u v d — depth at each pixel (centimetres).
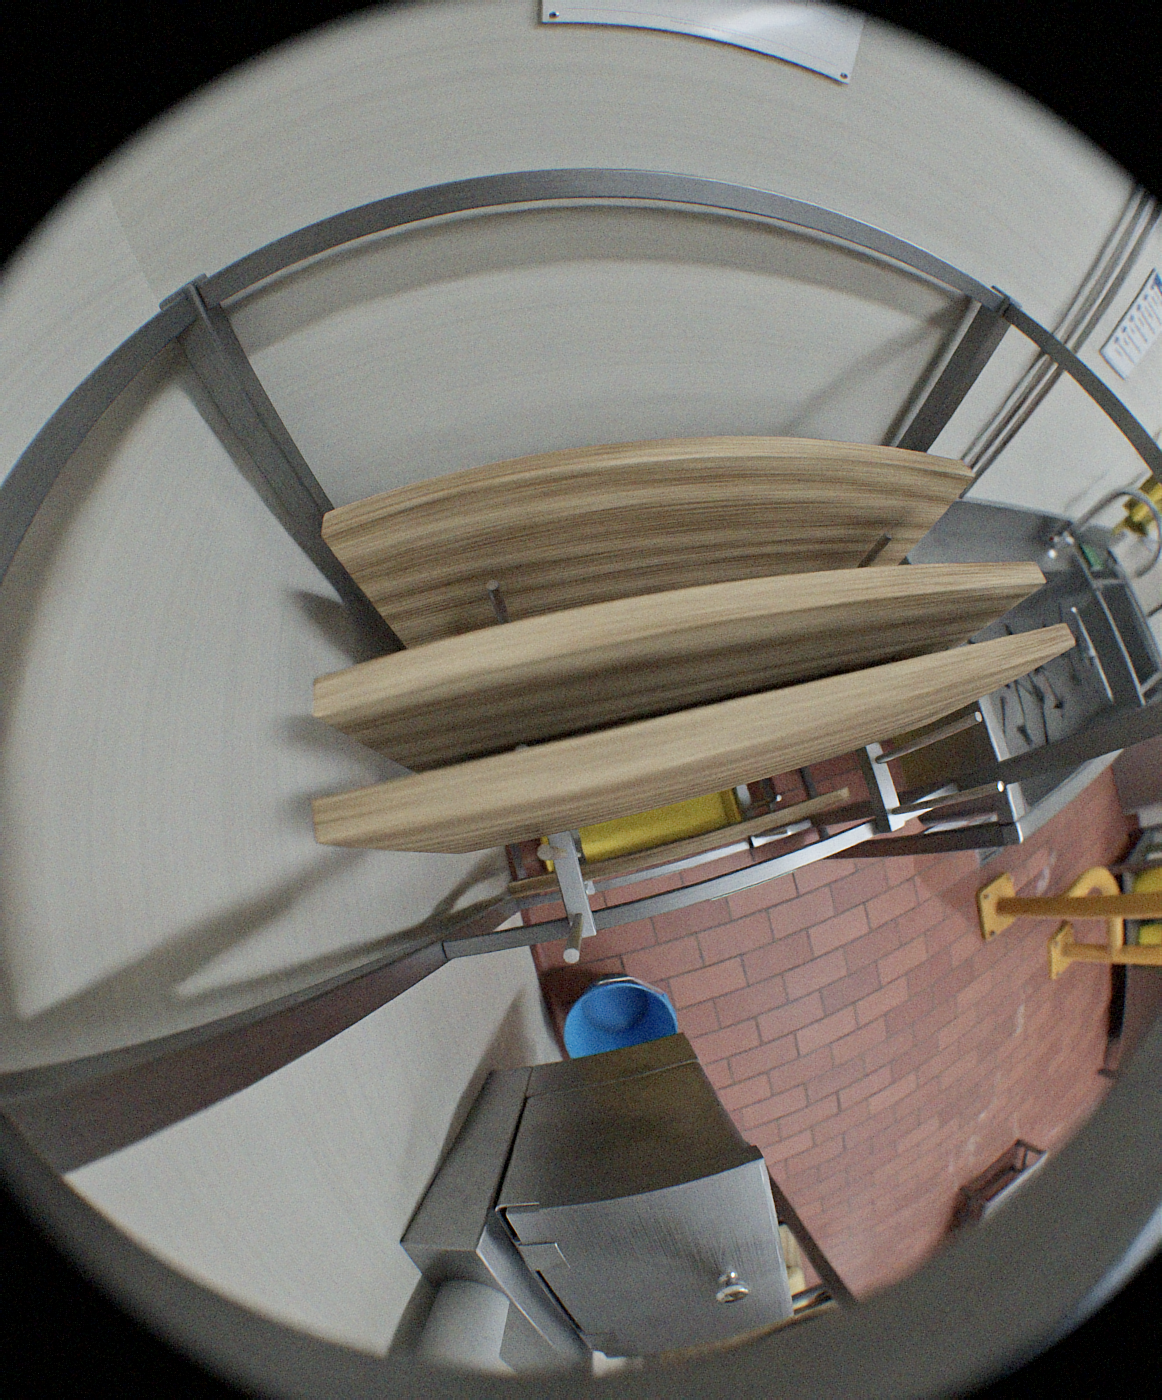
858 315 24.9
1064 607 99.9
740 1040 111.3
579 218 16.1
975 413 35.9
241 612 26.0
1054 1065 94.3
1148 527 50.4
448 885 63.7
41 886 6.1
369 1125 21.5
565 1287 16.1
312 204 8.4
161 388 12.4
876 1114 99.1
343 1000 20.9
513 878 117.2
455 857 71.6
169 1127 5.1
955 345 25.9
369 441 30.9
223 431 21.1
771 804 116.8
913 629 30.0
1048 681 87.1
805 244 18.1
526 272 20.0
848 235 14.6
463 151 8.7
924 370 30.5
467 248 16.7
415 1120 27.7
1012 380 28.4
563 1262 17.4
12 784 5.6
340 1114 19.4
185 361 13.7
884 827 44.7
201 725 20.3
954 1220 67.9
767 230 17.2
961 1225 64.8
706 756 19.6
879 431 41.2
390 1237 14.1
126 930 10.5
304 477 28.4
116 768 12.5
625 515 30.2
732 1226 19.2
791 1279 43.6
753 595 22.1
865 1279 60.6
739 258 20.2
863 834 45.7
